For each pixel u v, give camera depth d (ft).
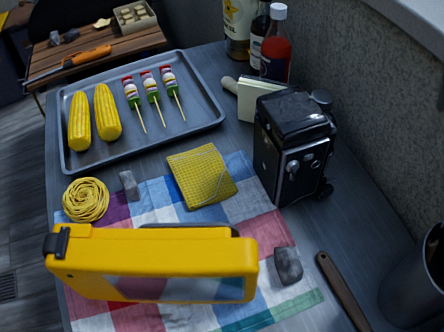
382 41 1.510
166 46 7.531
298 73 2.522
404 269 1.165
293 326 1.356
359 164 1.895
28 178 5.268
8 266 4.222
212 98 2.167
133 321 1.386
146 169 1.934
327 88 2.201
